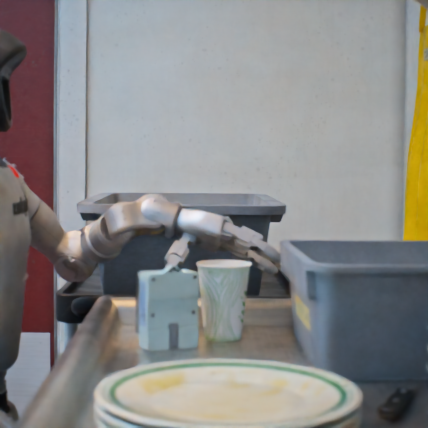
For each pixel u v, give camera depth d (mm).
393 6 2517
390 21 2520
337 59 2525
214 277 1261
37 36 2549
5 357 1227
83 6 2488
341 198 2551
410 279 1032
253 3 2510
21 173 2574
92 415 904
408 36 2484
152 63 2516
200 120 2529
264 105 2530
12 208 1209
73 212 2526
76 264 1452
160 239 1671
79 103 2506
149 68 2517
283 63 2523
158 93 2522
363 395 990
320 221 2554
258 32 2516
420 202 2026
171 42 2513
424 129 2100
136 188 2539
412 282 1033
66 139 2512
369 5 2516
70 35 2493
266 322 1397
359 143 2541
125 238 1387
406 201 2147
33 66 2554
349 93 2532
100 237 1405
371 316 1038
